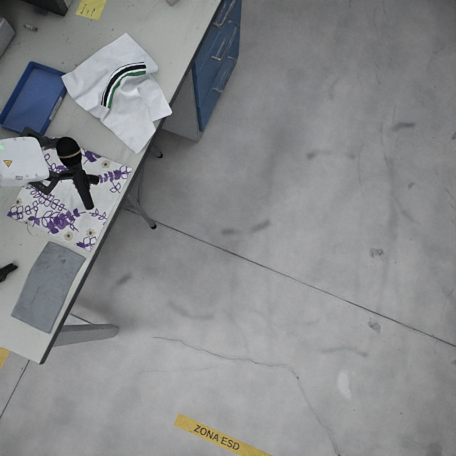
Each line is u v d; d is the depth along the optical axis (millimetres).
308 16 2164
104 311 1824
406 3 2188
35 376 1762
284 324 1819
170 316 1822
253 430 1724
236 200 1941
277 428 1726
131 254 1880
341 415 1740
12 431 1714
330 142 2010
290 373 1774
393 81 2086
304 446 1712
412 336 1813
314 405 1747
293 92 2067
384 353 1796
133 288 1847
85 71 1186
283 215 1927
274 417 1735
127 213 1922
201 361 1782
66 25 1223
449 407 1751
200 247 1891
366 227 1919
